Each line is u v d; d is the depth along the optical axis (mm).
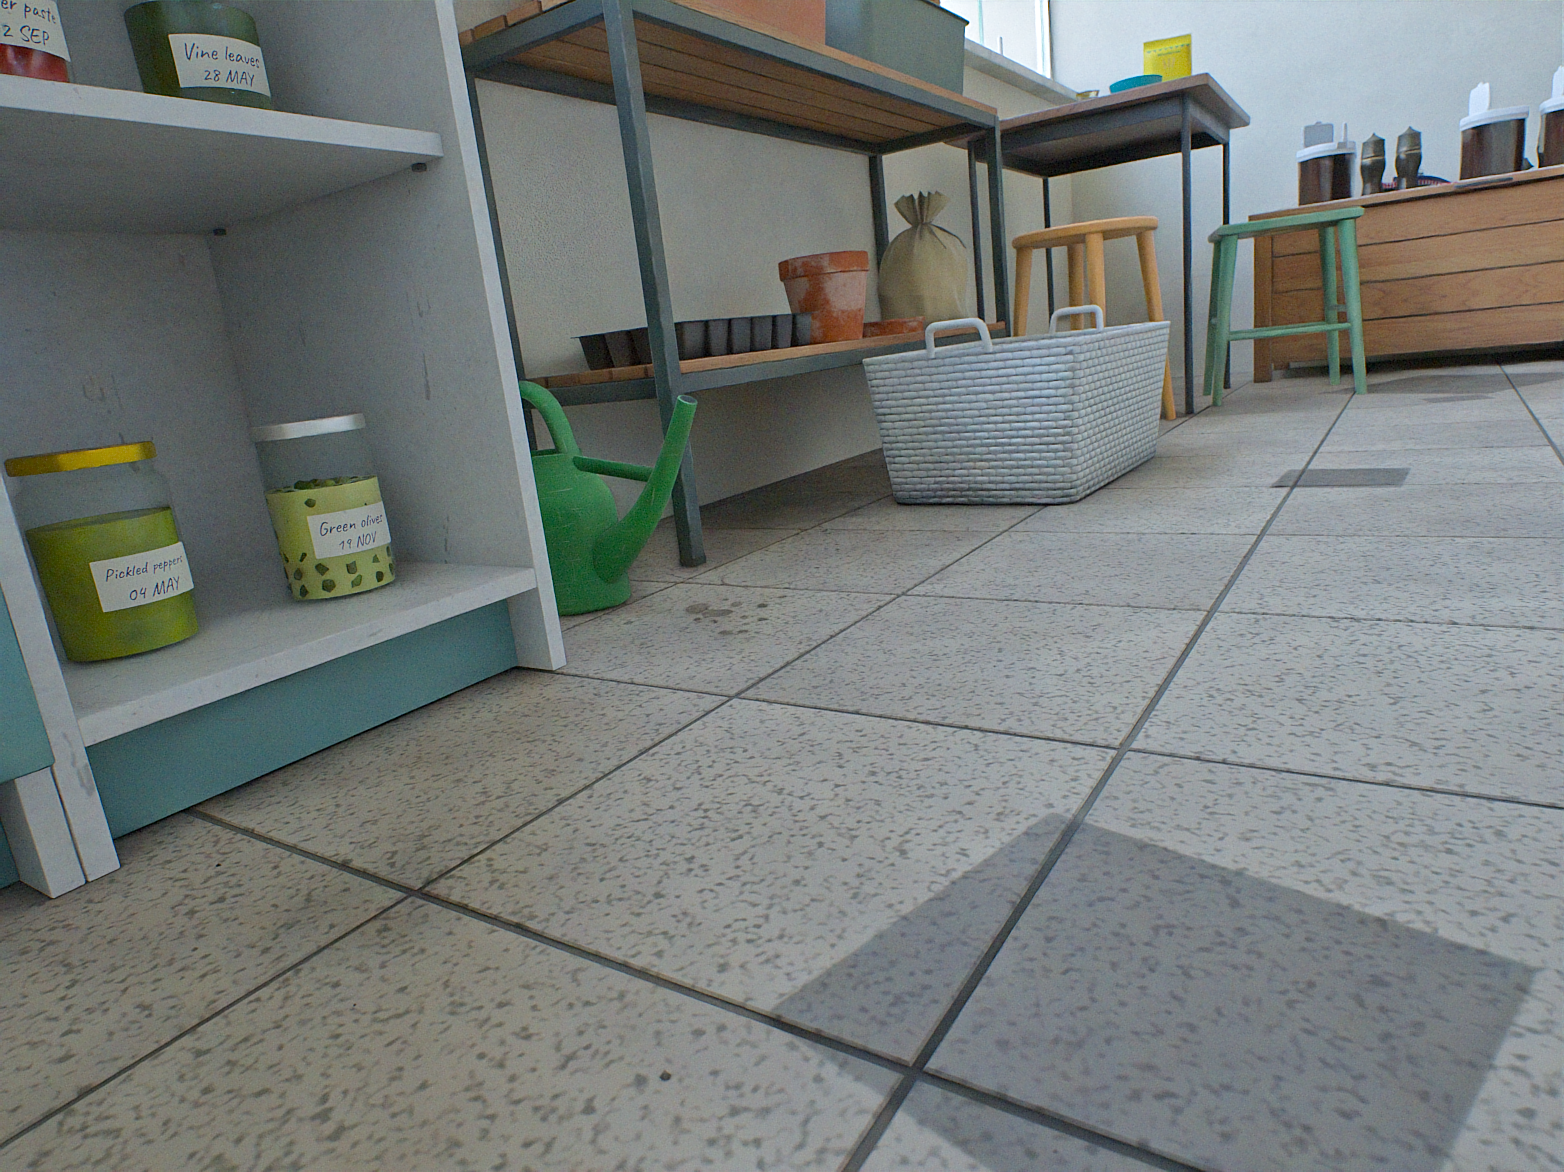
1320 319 2687
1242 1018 362
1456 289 2504
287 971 467
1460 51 2758
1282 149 3052
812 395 2043
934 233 1965
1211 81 2051
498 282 811
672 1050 380
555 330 1437
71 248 911
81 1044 427
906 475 1488
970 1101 339
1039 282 3191
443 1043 400
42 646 552
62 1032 437
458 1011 419
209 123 635
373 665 777
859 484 1774
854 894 472
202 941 499
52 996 466
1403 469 1336
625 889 501
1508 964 374
